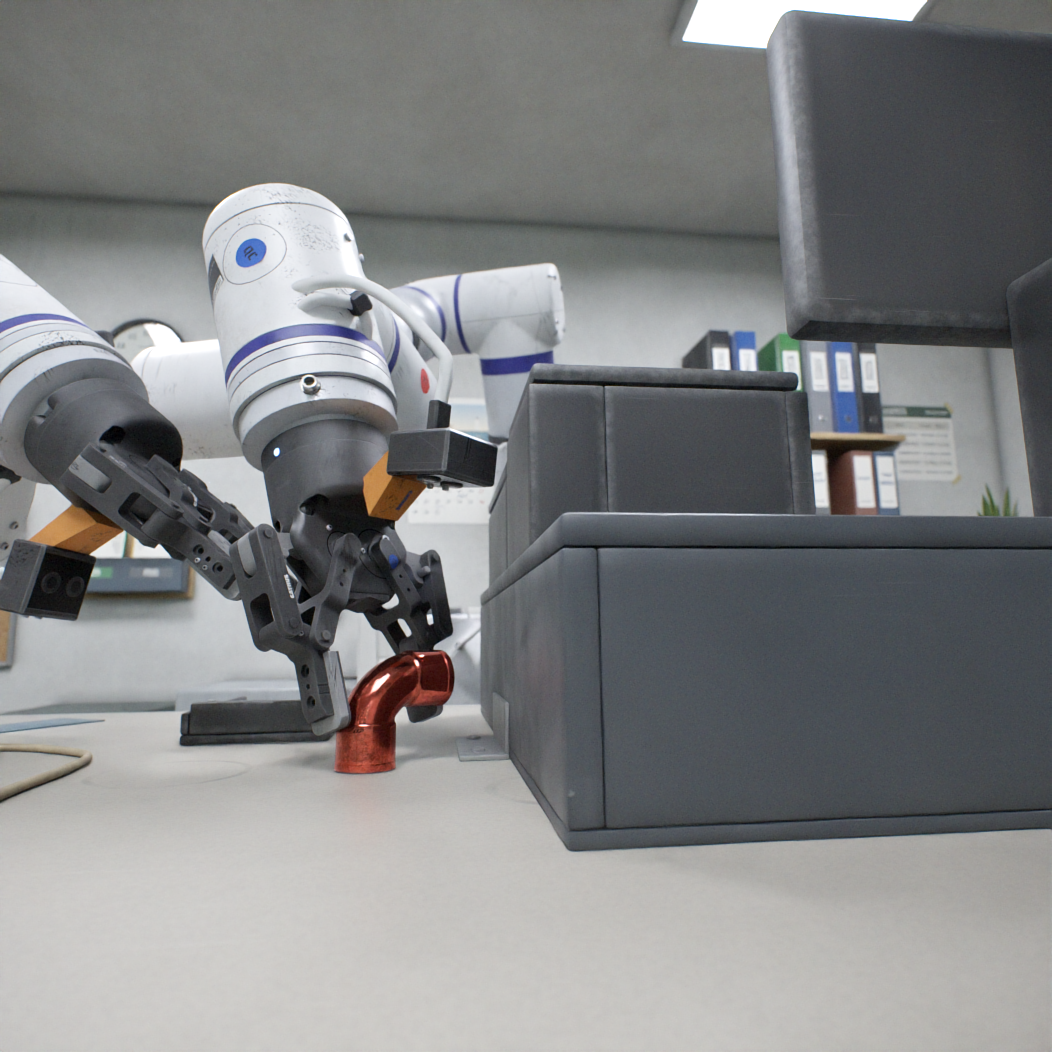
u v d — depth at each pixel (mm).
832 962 141
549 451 365
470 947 150
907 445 2774
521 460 397
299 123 2185
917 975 135
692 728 226
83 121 2166
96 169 2386
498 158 2355
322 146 2288
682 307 2754
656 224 2743
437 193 2536
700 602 233
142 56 1929
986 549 249
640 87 2059
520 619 339
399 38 1881
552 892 182
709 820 222
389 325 512
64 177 2424
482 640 606
